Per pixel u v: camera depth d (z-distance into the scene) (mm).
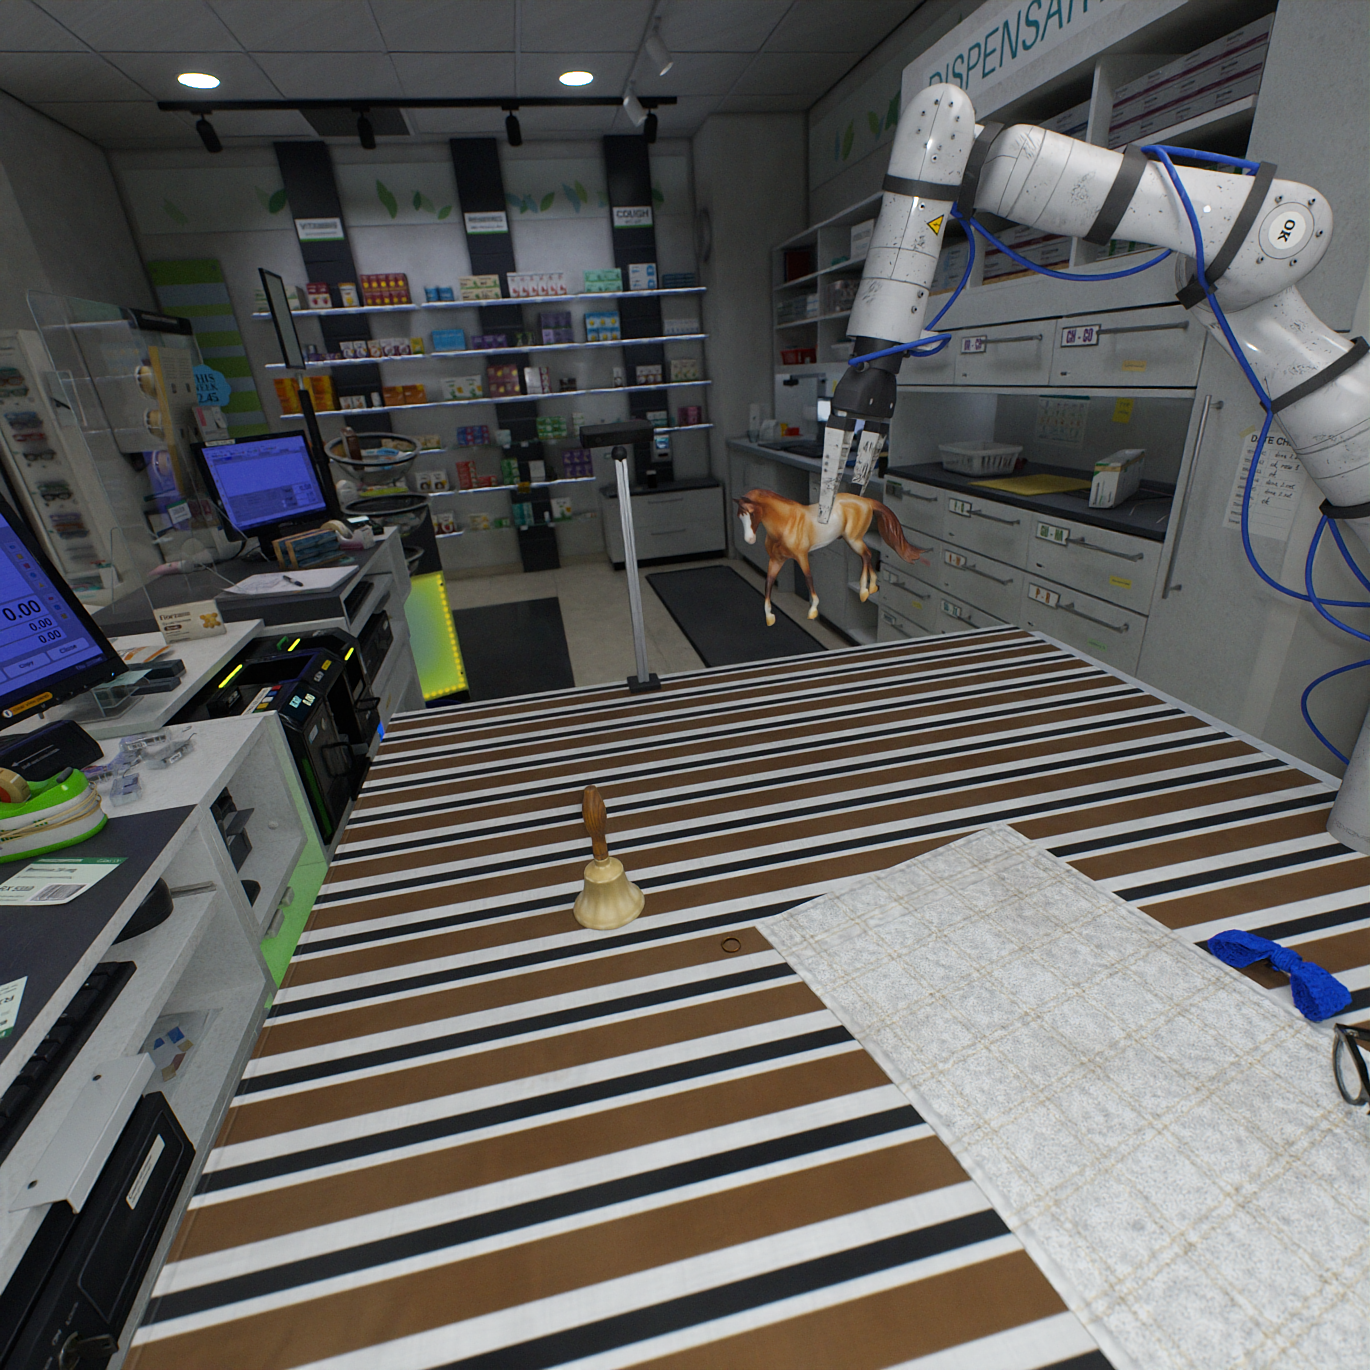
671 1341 447
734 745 1142
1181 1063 589
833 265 4150
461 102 4002
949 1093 579
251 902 982
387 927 812
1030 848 852
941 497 2624
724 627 4249
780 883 832
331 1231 521
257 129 4223
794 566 4685
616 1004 690
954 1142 543
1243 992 647
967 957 707
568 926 792
